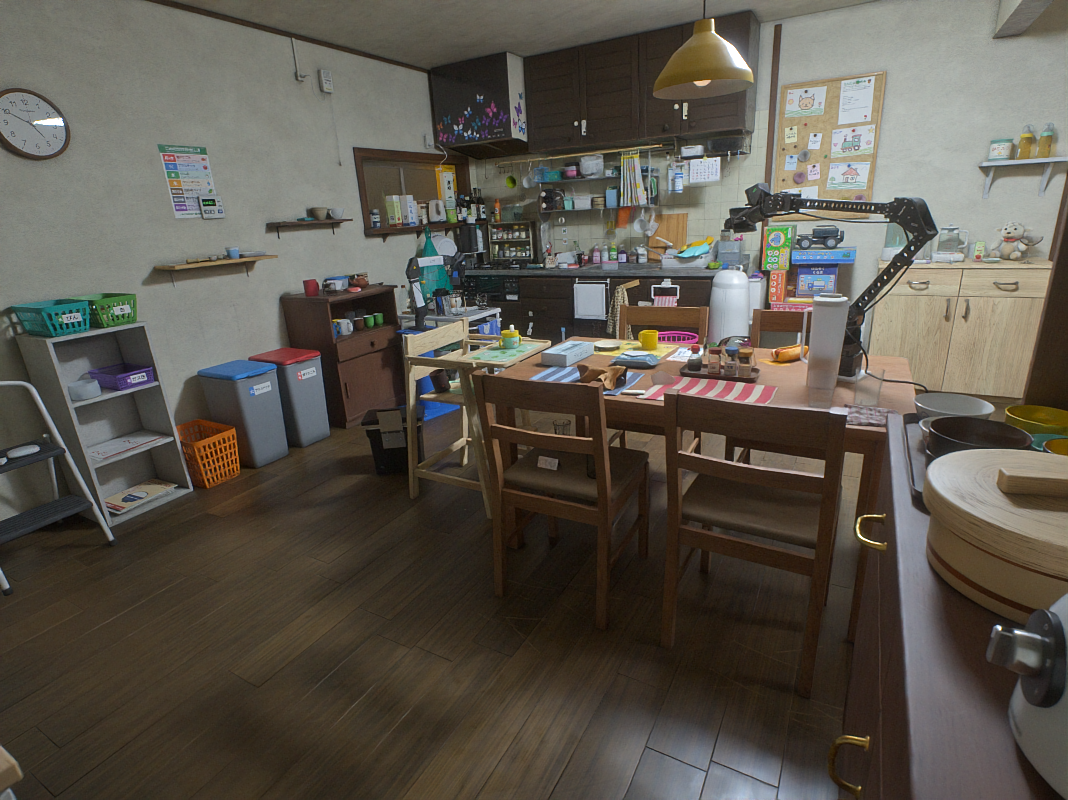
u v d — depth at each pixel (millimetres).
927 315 3470
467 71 4302
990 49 3284
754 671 1599
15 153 2395
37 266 2504
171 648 1817
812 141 3844
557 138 4355
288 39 3435
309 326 3531
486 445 1819
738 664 1627
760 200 1917
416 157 4490
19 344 2461
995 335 3334
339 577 2134
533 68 4286
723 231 4070
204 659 1763
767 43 3811
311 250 3749
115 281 2776
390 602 1978
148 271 2901
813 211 3968
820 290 3809
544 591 1989
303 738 1472
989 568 582
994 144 3321
